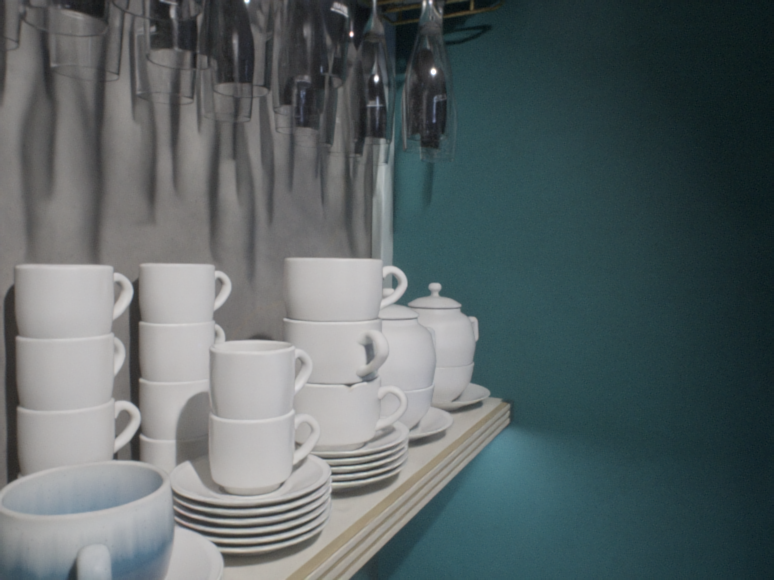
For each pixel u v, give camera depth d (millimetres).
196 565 378
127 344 562
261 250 738
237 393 445
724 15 825
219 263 671
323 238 866
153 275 522
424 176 1001
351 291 559
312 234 839
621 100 879
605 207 894
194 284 529
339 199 903
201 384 538
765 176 814
